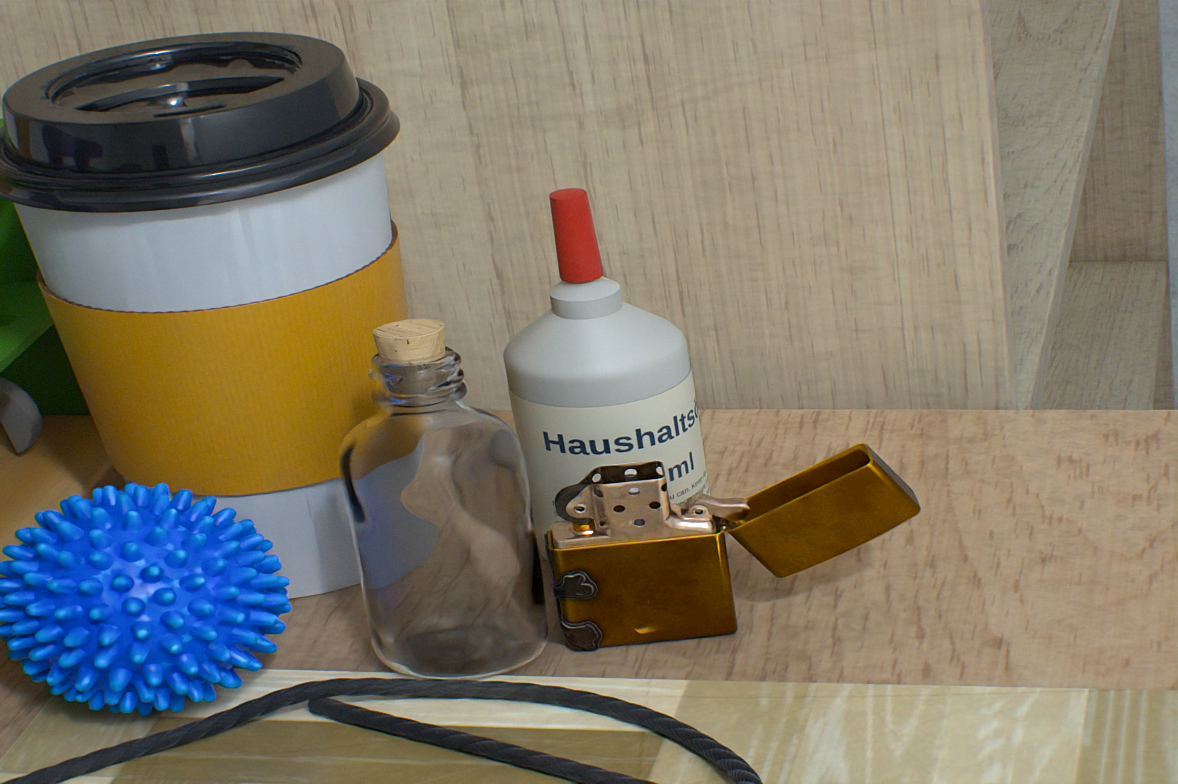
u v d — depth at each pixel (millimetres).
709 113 727
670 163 738
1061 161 1053
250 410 625
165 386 622
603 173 744
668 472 639
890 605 630
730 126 728
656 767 567
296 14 735
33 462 732
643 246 755
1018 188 1028
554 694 593
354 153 604
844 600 635
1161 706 571
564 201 613
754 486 698
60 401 758
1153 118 1729
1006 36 1224
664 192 744
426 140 749
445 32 729
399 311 645
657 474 610
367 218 622
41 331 703
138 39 749
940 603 629
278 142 595
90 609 577
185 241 597
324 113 603
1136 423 712
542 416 631
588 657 620
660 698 595
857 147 724
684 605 617
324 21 734
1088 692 579
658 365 625
